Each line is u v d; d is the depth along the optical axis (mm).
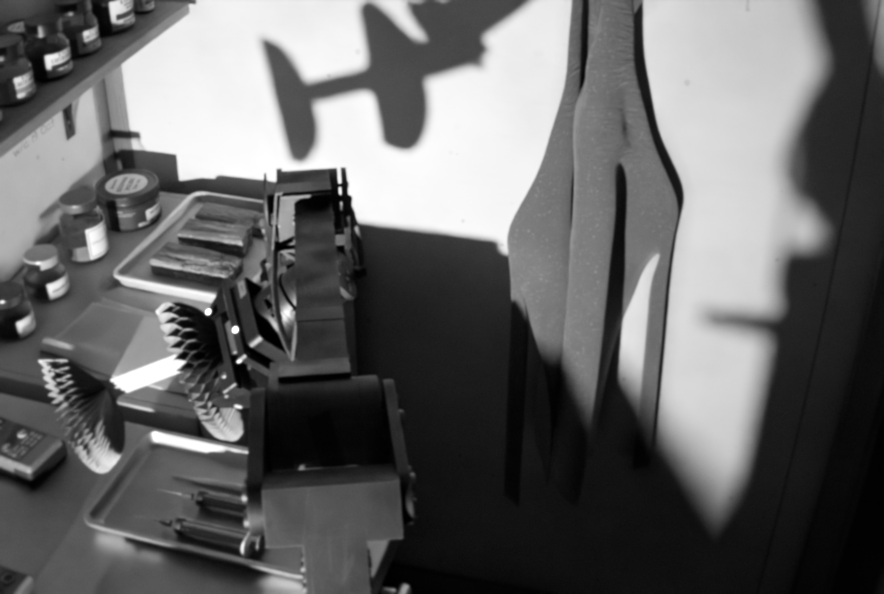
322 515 536
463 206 1782
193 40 1792
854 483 1778
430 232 1823
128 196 1772
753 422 1802
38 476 1262
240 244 1692
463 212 1787
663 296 1705
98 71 1485
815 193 1586
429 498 2104
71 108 1772
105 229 1719
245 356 1011
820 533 1847
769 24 1495
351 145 1793
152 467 1288
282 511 535
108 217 1787
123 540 1187
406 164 1778
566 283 1631
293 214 948
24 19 1575
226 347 1032
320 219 920
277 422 608
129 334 1536
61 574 1141
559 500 2008
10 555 1164
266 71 1777
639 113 1565
